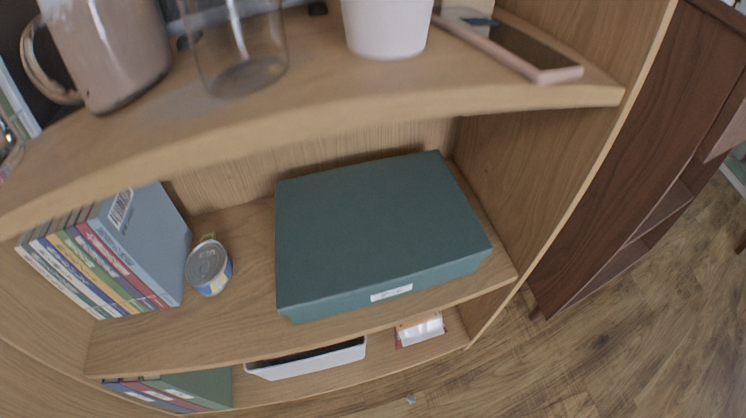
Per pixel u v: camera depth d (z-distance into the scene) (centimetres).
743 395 38.0
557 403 53.8
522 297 72.6
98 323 30.2
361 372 55.4
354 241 34.9
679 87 21.6
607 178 37.1
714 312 60.0
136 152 10.6
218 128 11.4
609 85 16.8
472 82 14.2
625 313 66.3
